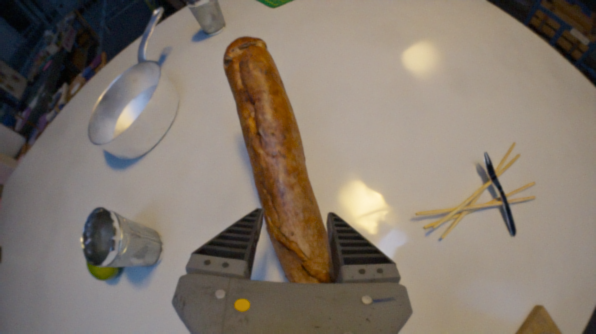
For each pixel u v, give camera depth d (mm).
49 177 402
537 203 255
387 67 384
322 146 334
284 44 438
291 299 106
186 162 351
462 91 349
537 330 170
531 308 197
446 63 379
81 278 282
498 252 241
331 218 193
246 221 182
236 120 371
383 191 298
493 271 232
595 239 204
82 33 2390
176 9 1561
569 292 187
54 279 283
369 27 439
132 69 383
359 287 116
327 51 415
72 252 306
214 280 111
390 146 322
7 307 252
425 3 476
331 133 341
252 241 154
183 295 99
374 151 322
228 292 105
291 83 390
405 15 453
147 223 315
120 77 379
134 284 276
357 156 322
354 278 128
